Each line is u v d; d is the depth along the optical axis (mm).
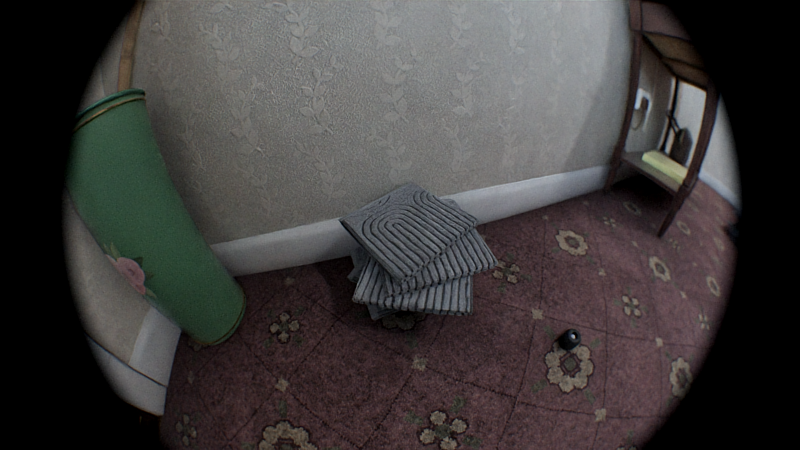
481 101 371
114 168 104
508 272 408
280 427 184
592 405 156
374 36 266
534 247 454
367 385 256
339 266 460
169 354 220
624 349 205
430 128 382
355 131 352
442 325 334
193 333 243
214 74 220
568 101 409
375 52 283
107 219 103
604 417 130
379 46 278
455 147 417
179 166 274
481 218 530
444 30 280
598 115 456
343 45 264
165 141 237
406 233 309
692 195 527
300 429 188
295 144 334
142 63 135
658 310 225
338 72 288
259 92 266
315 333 329
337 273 444
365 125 350
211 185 319
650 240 386
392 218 339
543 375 228
